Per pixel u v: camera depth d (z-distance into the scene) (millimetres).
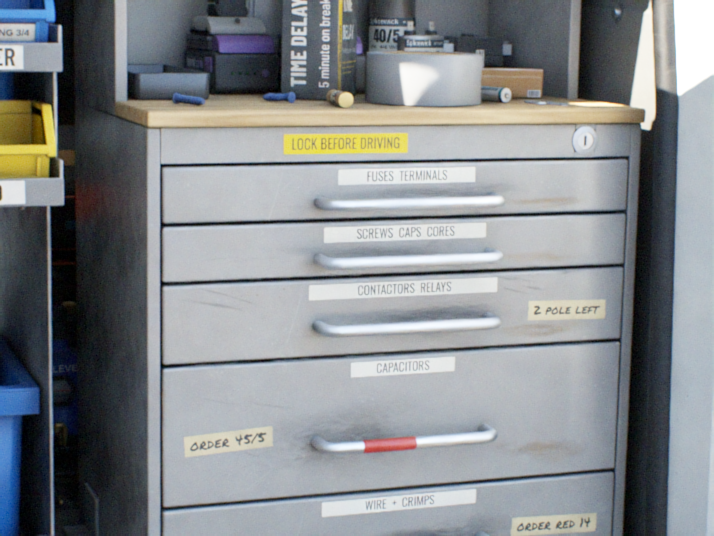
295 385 1543
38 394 1591
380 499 1591
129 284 1554
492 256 1553
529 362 1622
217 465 1530
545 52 1790
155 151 1466
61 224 2609
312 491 1566
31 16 1412
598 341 1653
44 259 1559
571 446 1652
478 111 1557
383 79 1585
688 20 1552
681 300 1580
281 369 1536
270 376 1533
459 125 1560
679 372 1589
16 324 1747
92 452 1764
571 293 1625
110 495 1680
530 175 1590
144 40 1794
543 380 1630
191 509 1529
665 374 1599
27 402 1589
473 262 1547
